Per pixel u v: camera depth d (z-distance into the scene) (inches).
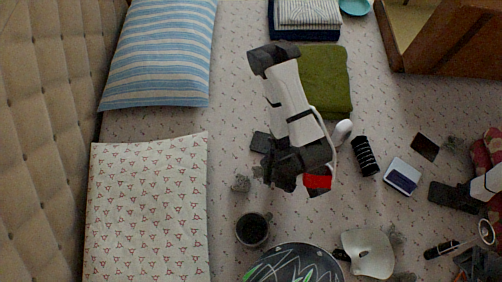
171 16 43.37
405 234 33.62
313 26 44.64
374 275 31.37
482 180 27.81
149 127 41.75
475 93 41.12
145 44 41.52
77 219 35.91
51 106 32.02
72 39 36.48
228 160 38.99
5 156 23.92
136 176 34.31
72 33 36.47
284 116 31.41
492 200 30.92
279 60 27.31
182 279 29.35
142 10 44.94
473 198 29.34
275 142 33.97
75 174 36.59
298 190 36.89
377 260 32.28
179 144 36.87
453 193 33.31
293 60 24.97
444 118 39.80
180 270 29.78
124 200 33.47
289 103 25.17
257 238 34.41
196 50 41.85
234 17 49.69
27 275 24.77
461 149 37.57
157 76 39.52
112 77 41.35
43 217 29.01
